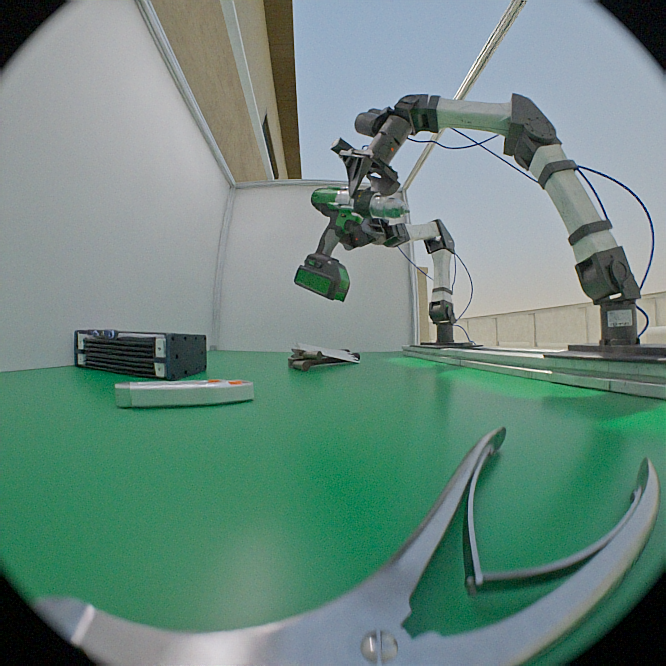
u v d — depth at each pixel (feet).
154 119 1.232
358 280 3.750
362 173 1.106
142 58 0.678
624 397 0.340
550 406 0.497
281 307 3.629
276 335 3.592
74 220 0.797
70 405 0.382
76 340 0.871
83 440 0.261
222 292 3.573
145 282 1.742
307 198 3.797
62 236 0.727
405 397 0.871
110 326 1.286
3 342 0.366
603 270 0.506
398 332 3.738
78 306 0.944
